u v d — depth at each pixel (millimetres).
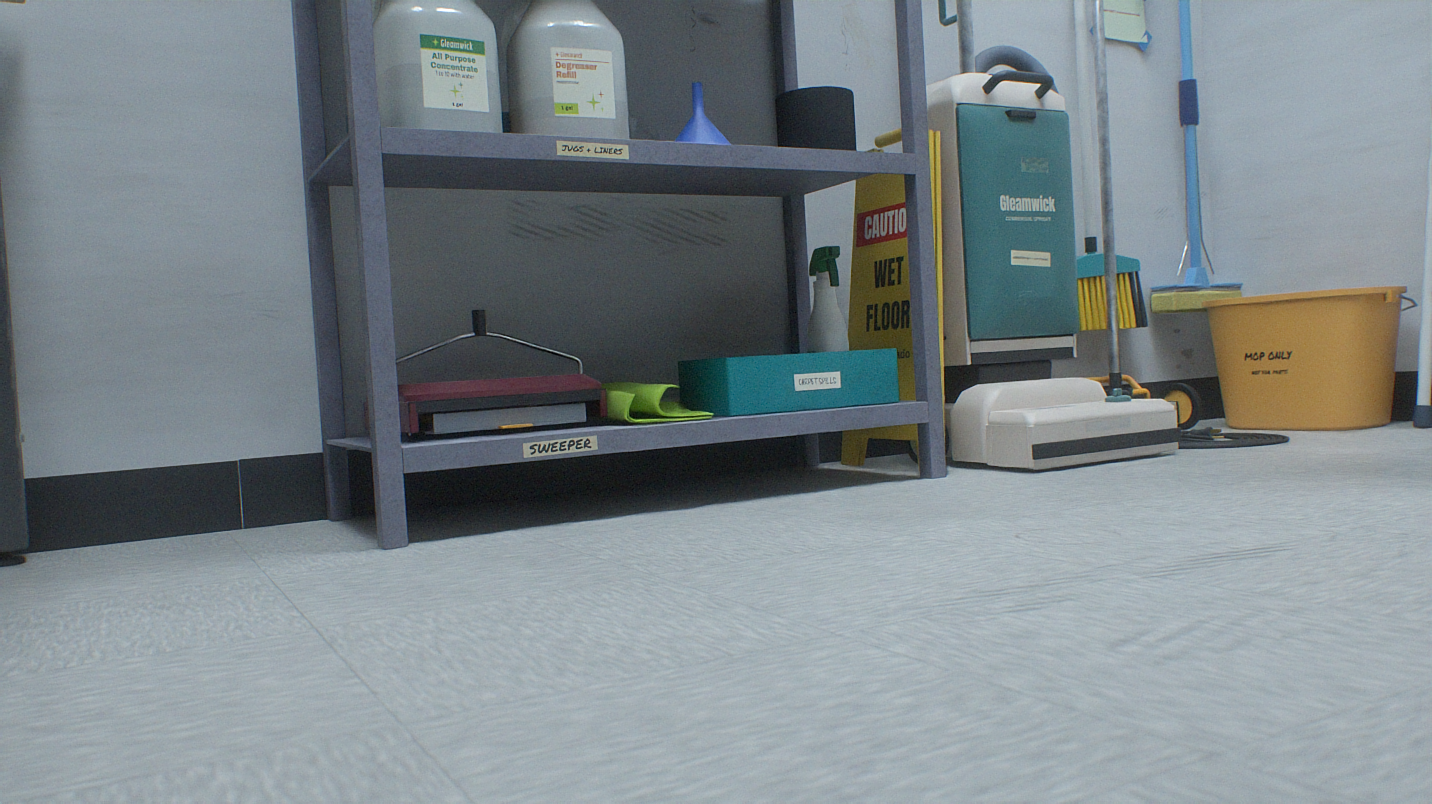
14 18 1463
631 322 1891
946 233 1892
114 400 1518
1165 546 1044
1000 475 1707
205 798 538
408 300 1710
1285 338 2157
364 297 1308
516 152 1390
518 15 1563
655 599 940
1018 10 2317
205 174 1573
